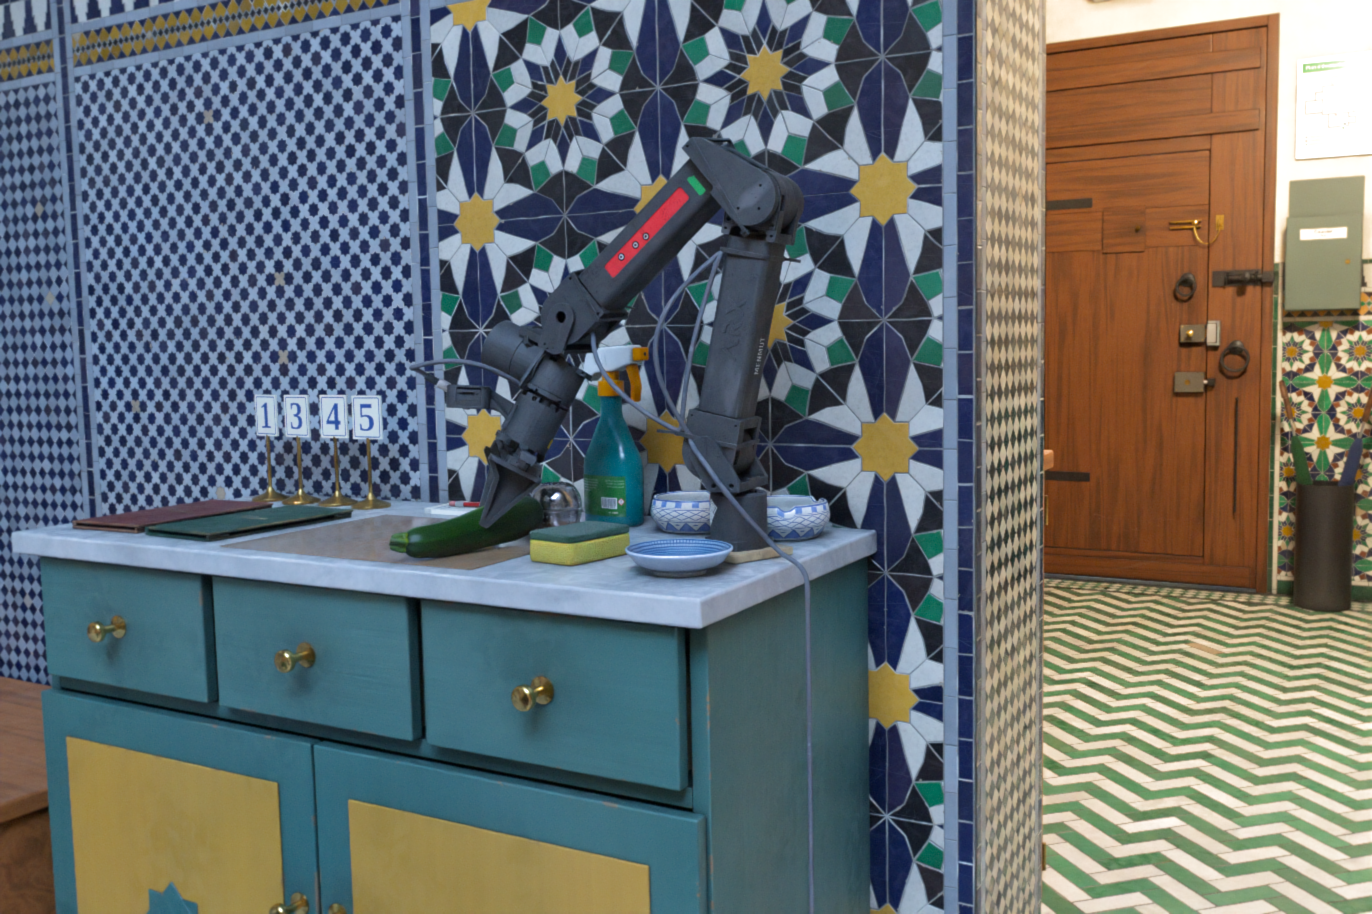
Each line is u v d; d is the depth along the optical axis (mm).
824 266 1486
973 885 1464
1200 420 5144
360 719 1351
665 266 1468
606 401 1544
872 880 1528
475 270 1745
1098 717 3491
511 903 1265
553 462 1709
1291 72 4861
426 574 1267
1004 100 1474
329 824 1390
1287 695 3662
